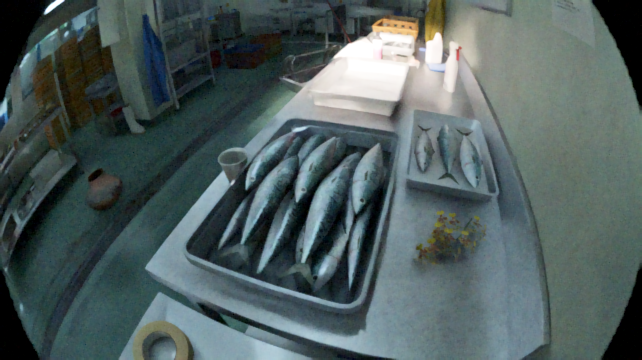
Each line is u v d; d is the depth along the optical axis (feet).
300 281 1.694
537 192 1.546
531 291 1.215
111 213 6.174
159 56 8.858
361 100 3.311
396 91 4.024
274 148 2.321
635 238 0.386
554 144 1.339
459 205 2.196
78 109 10.616
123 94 9.078
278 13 21.141
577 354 0.558
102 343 3.459
